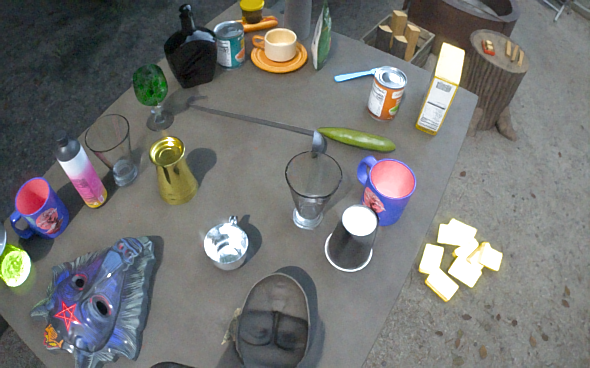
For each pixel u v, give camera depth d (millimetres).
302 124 921
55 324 591
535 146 2232
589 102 2566
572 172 2146
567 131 2343
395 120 946
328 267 741
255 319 663
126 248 663
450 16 2316
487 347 1575
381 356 1555
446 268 1777
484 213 1946
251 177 837
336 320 688
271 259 744
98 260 656
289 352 644
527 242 1866
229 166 849
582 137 2331
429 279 1713
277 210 799
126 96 951
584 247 1861
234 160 858
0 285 663
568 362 1515
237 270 729
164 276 712
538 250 1843
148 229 761
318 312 695
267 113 934
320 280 727
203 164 849
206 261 734
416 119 953
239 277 722
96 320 604
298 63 1012
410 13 2669
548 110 2435
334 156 877
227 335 627
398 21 2286
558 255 1830
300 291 656
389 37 2208
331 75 1018
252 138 892
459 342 1585
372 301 709
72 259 713
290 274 730
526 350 1561
